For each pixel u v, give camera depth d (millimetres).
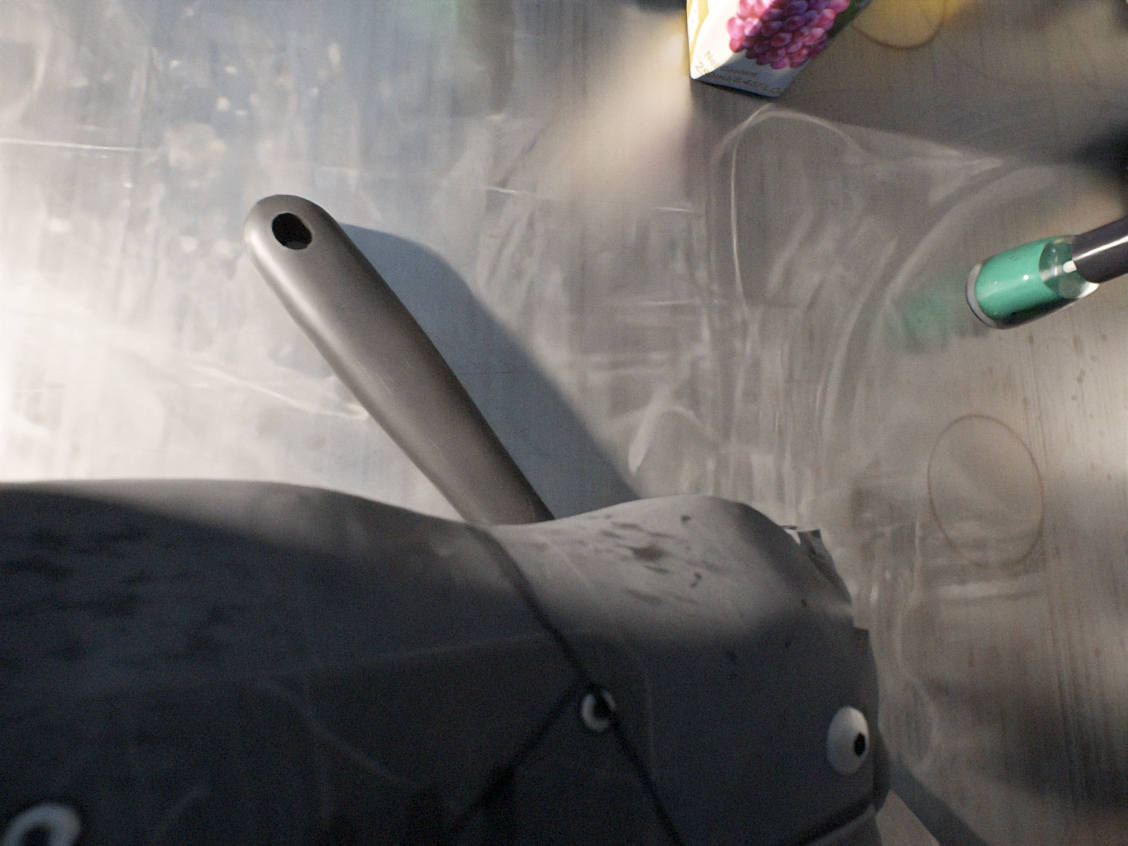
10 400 147
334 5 189
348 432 170
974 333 251
